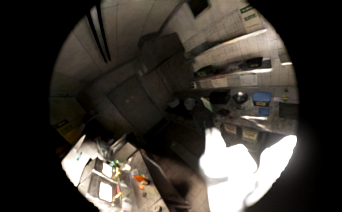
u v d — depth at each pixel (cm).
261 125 65.4
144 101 262.9
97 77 169.5
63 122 59.9
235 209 20.8
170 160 176.4
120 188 64.2
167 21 115.3
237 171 26.1
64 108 95.9
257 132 86.5
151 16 91.0
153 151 225.2
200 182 112.7
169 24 121.3
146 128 274.5
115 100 215.7
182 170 144.8
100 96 183.6
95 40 66.4
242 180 28.8
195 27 99.4
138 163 110.0
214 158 31.4
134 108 247.6
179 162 162.3
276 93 72.5
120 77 206.2
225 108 114.4
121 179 92.7
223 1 56.4
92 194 36.6
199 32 100.9
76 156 69.0
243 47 76.4
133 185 81.0
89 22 40.8
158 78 267.5
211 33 91.4
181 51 134.5
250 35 48.5
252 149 93.5
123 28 84.2
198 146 172.2
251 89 96.7
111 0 39.5
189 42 122.8
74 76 95.1
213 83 143.3
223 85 130.8
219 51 100.8
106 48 89.9
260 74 79.3
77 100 152.2
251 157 100.6
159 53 113.6
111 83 195.5
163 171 147.7
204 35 99.4
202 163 33.2
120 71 204.2
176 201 73.9
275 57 56.7
